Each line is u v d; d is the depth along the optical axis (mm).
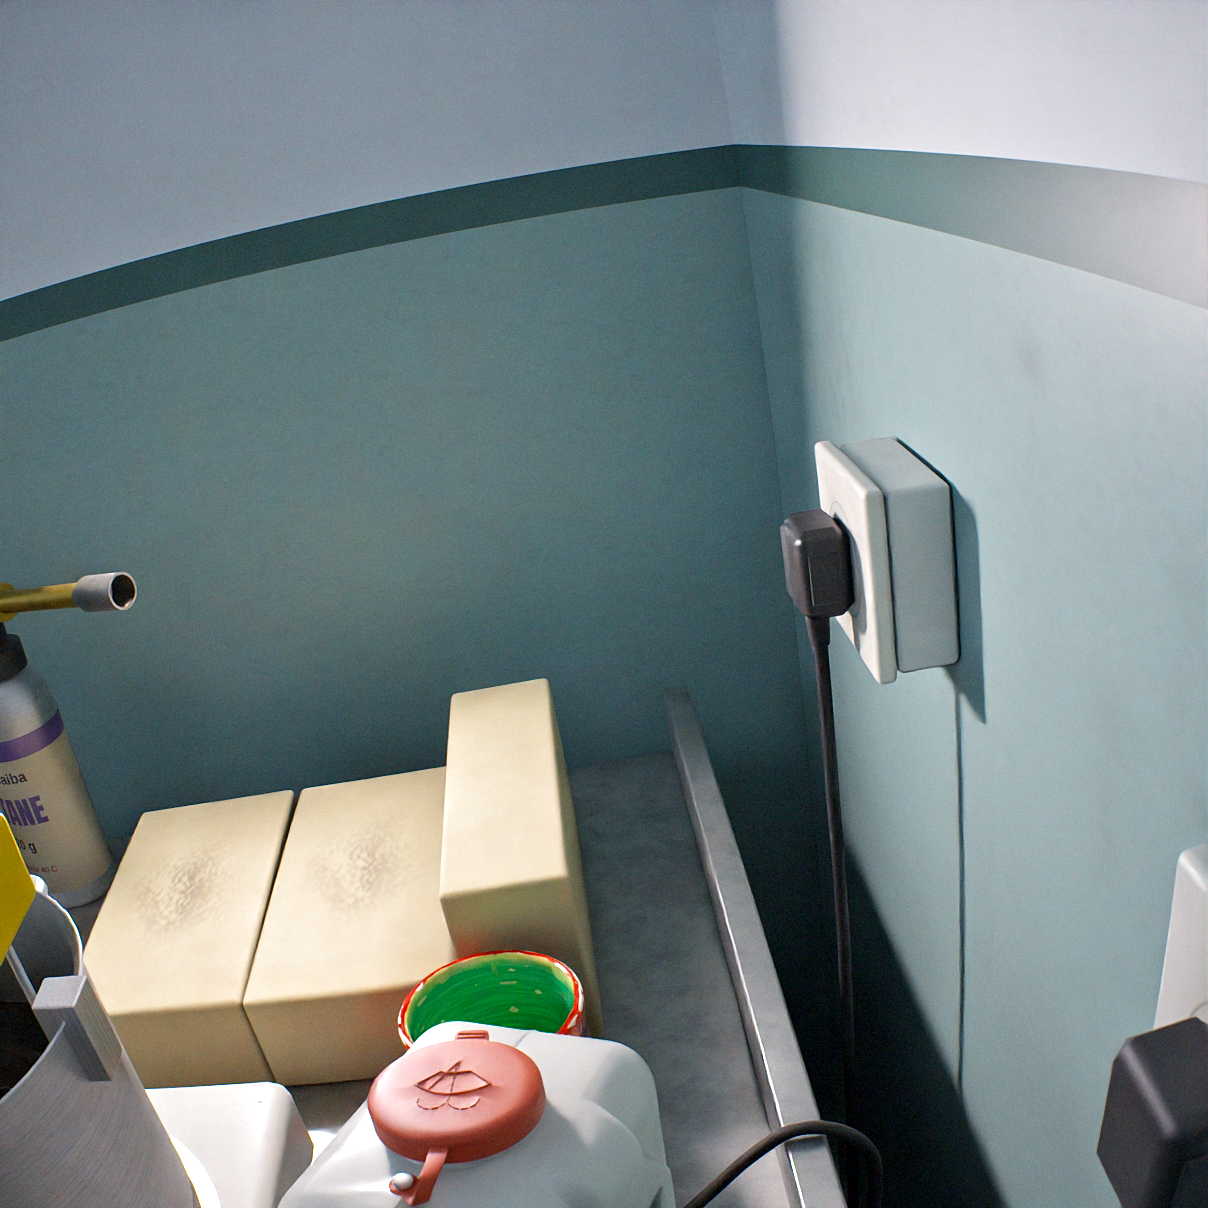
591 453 867
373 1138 348
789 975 1054
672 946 695
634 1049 617
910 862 660
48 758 779
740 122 754
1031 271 348
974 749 505
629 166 794
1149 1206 198
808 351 699
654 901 739
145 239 782
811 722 931
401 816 752
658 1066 602
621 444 866
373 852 716
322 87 756
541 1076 355
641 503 884
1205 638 280
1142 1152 199
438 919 644
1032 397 370
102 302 795
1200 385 259
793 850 1004
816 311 657
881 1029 821
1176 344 266
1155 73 237
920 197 436
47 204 764
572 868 623
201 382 824
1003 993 505
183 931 661
